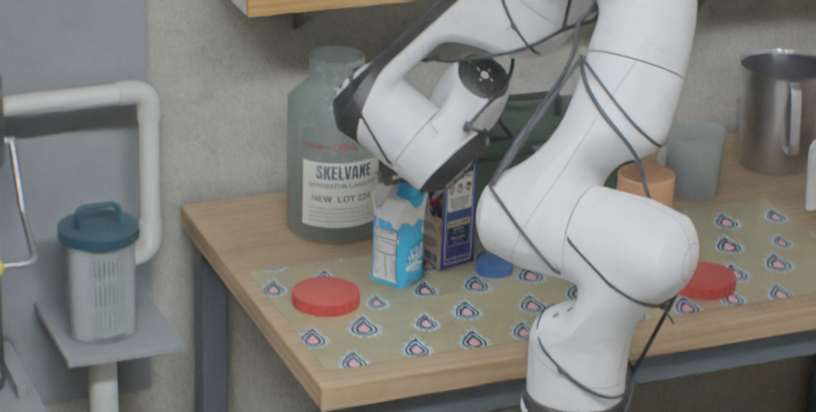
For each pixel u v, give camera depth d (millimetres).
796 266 3280
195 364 3485
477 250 3282
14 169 3083
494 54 2664
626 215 2413
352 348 2982
